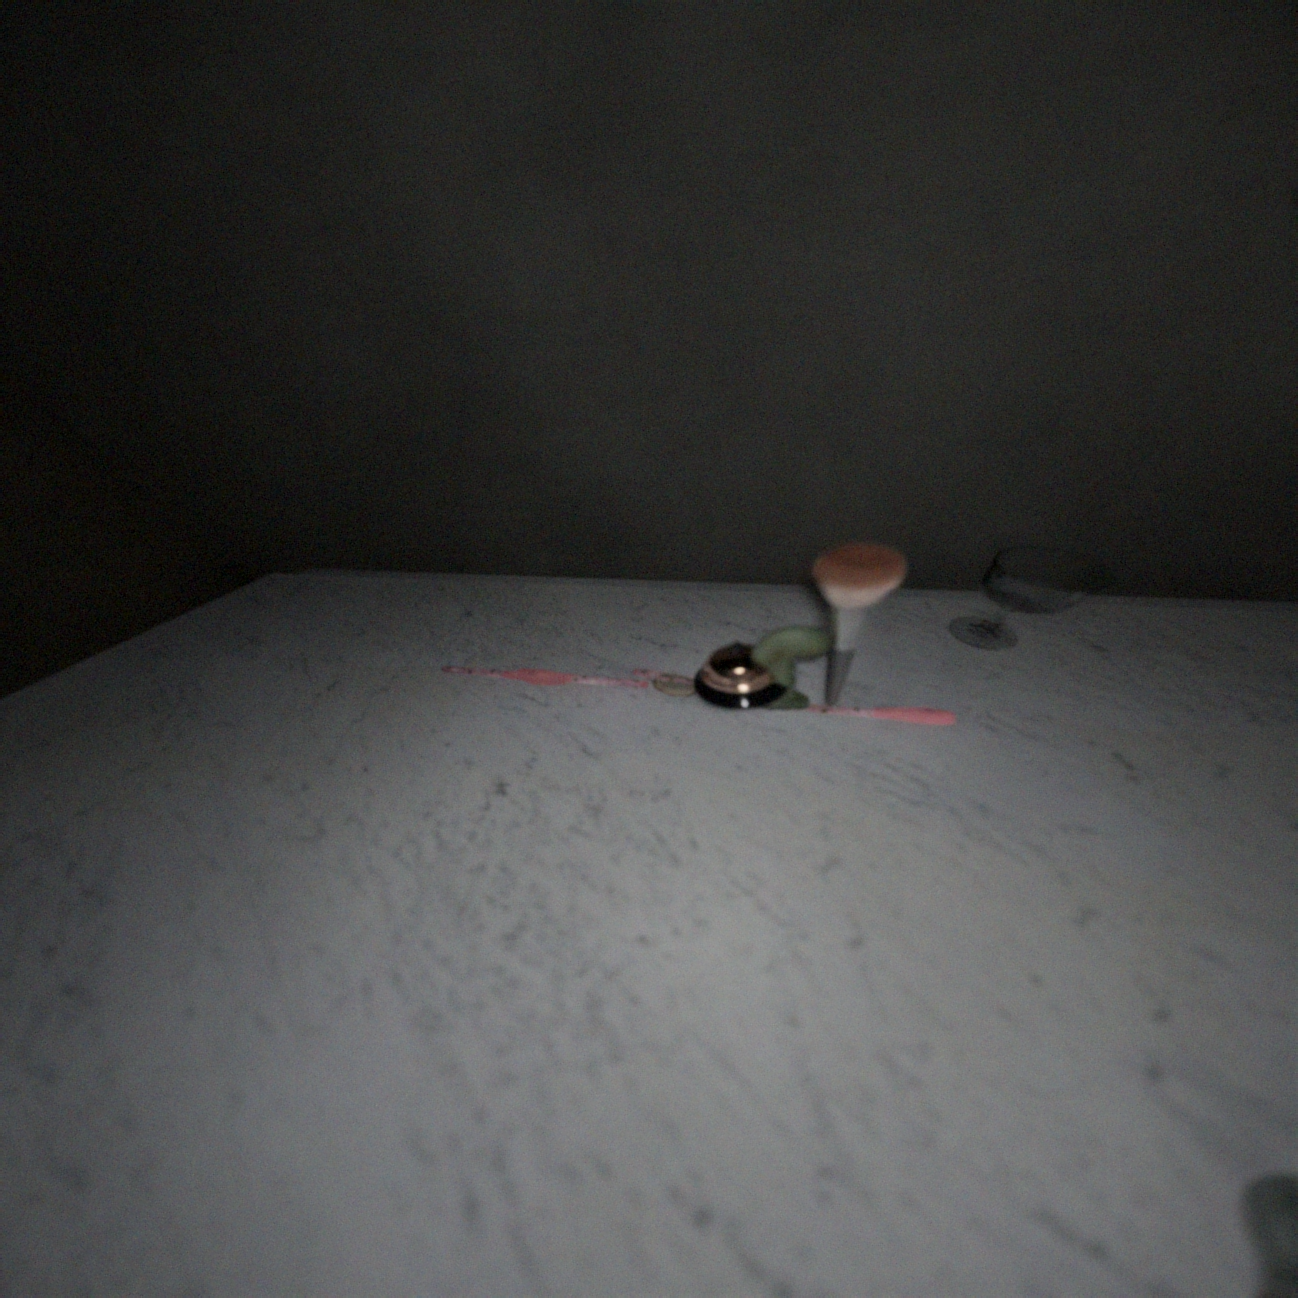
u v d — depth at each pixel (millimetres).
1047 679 392
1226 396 881
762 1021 207
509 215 861
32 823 328
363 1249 161
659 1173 171
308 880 278
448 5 673
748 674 320
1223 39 579
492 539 1623
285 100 790
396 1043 209
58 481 1542
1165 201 697
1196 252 734
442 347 1092
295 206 914
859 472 1152
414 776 343
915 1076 189
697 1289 150
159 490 1755
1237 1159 166
